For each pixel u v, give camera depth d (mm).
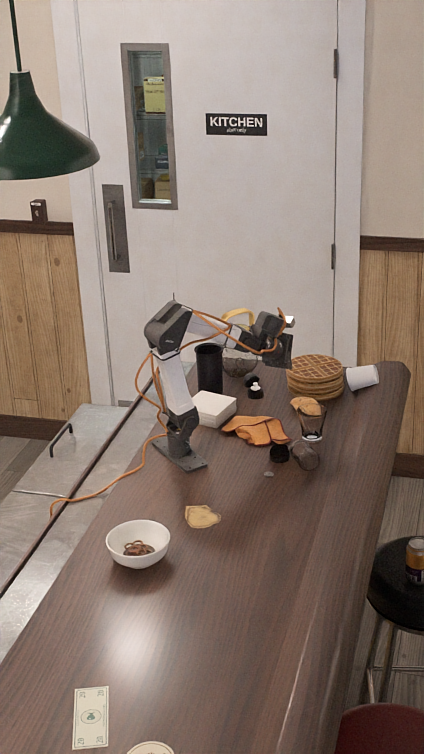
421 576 2740
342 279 4327
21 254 4701
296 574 2326
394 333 4394
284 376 3250
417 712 2346
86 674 2058
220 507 2586
